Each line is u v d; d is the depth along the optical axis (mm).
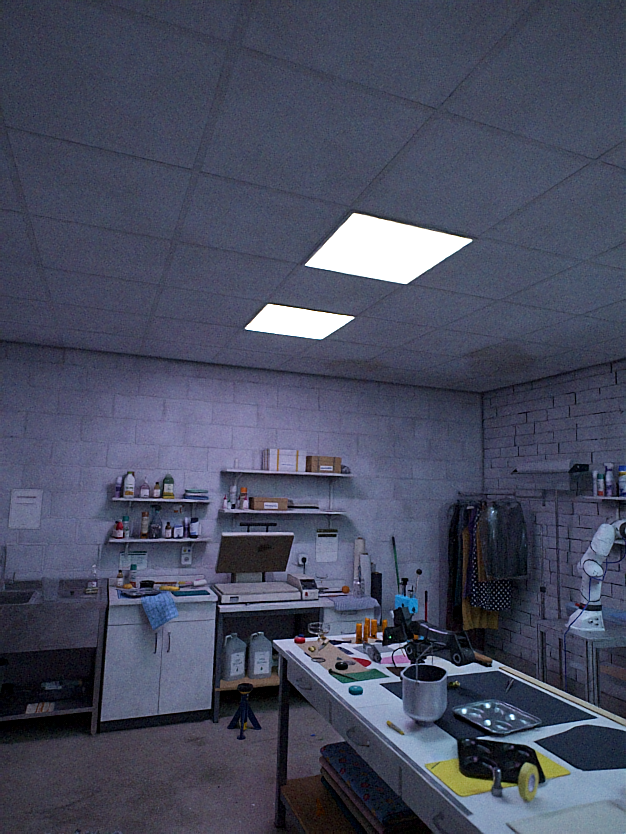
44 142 1795
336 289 3031
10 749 3561
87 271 2878
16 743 3644
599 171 1867
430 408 5725
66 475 4412
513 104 1558
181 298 3252
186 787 3170
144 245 2544
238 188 2037
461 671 2546
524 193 2015
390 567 5366
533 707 2138
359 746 2083
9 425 4304
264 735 3863
